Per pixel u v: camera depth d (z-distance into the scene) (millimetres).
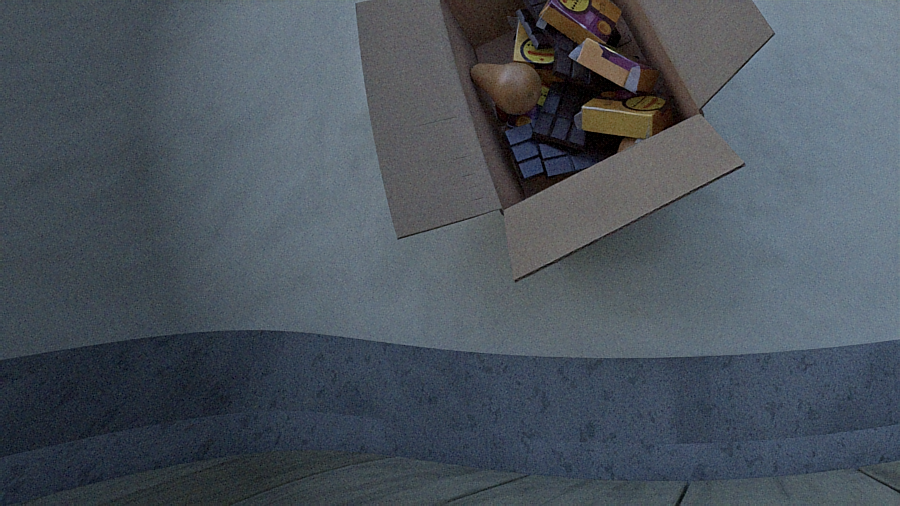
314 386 608
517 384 649
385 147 554
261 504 349
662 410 651
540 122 717
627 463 615
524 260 501
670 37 668
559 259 498
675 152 588
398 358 643
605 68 685
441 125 602
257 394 596
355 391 613
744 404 660
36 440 573
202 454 563
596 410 644
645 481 585
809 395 668
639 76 711
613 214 528
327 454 529
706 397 662
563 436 625
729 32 621
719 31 628
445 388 635
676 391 663
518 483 504
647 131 700
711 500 468
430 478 459
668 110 750
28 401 590
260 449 567
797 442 639
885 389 673
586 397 651
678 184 542
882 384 676
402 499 360
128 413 583
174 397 590
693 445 632
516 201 680
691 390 664
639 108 709
